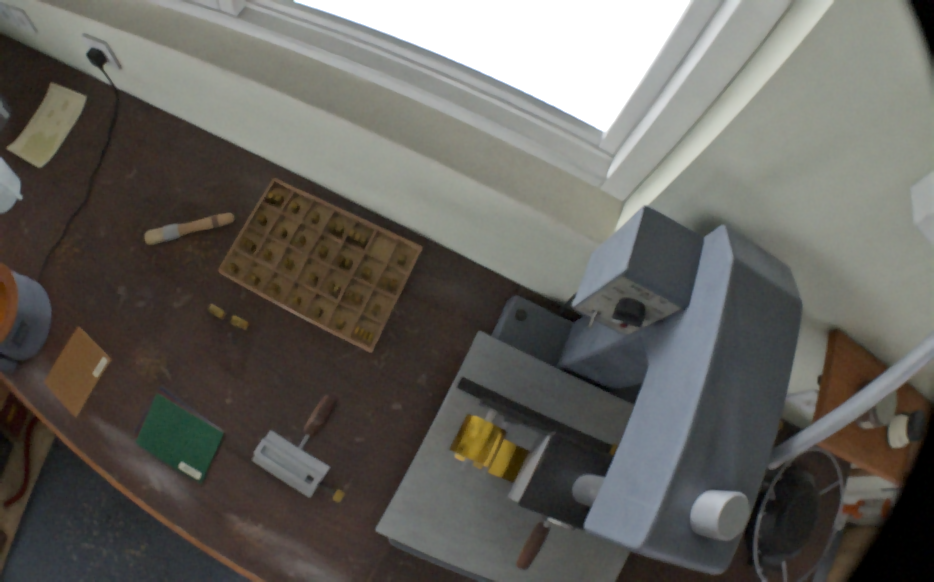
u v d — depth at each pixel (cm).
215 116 87.7
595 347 61.4
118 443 73.8
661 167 50.0
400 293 84.1
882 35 18.6
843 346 44.1
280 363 80.3
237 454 74.6
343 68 65.7
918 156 22.3
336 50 64.7
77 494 143.5
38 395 75.4
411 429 77.2
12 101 99.1
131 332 81.0
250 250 85.6
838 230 34.7
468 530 62.6
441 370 80.7
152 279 84.6
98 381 77.4
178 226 85.8
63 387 76.2
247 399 78.0
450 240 85.1
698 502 28.0
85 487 144.9
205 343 81.0
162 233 84.9
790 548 58.9
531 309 79.4
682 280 40.7
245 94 74.4
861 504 88.0
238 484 72.8
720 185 41.1
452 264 87.1
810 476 65.5
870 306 38.4
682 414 32.3
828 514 67.2
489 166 61.3
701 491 28.6
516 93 60.1
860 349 43.8
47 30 90.0
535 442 60.0
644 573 67.1
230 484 72.7
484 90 62.0
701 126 41.2
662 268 41.0
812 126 28.9
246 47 67.4
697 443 29.9
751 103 31.5
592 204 59.9
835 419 26.0
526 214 65.4
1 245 85.6
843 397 41.7
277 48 67.3
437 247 88.1
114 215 88.7
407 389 79.5
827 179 31.5
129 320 81.7
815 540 65.3
